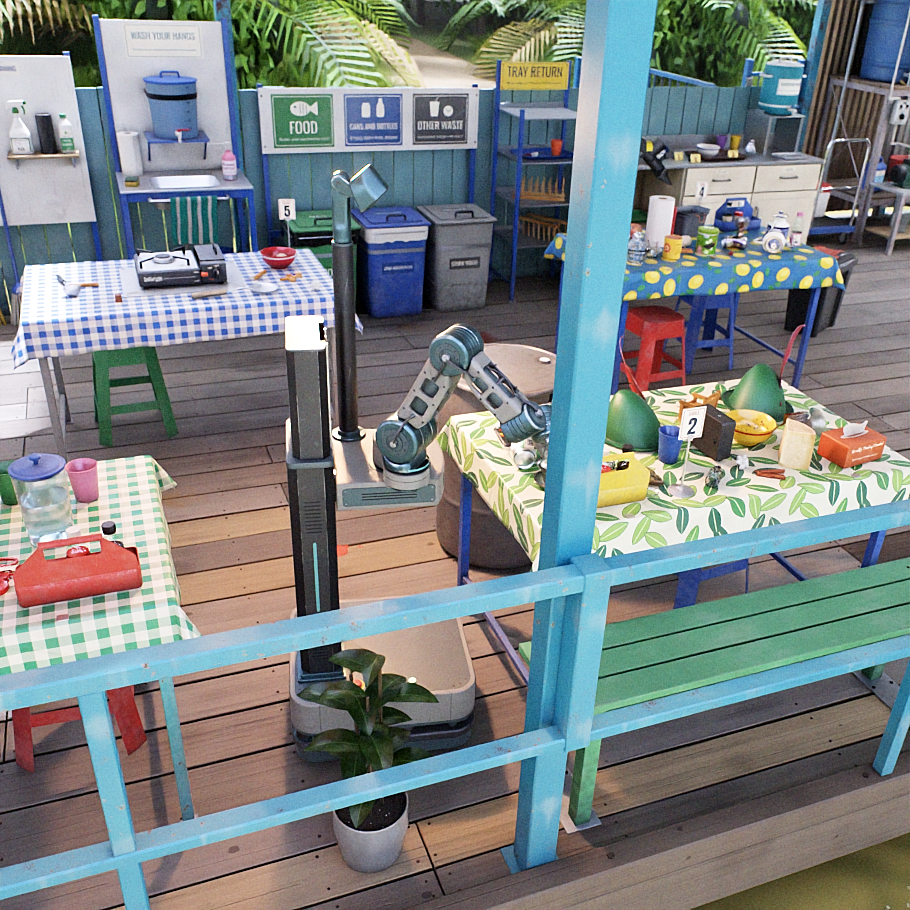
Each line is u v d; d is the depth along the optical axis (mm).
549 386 3189
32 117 5003
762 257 4663
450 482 3372
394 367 5115
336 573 2434
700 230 4609
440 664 2646
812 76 7800
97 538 1989
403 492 2347
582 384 1673
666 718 2125
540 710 2059
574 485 1779
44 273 3944
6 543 2220
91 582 2039
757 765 2707
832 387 5155
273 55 10050
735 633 2527
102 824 2428
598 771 2658
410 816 2490
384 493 2338
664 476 2654
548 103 6025
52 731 2697
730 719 2864
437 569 3481
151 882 2283
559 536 1829
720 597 3408
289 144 5547
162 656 1560
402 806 2325
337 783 1896
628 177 1510
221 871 2319
